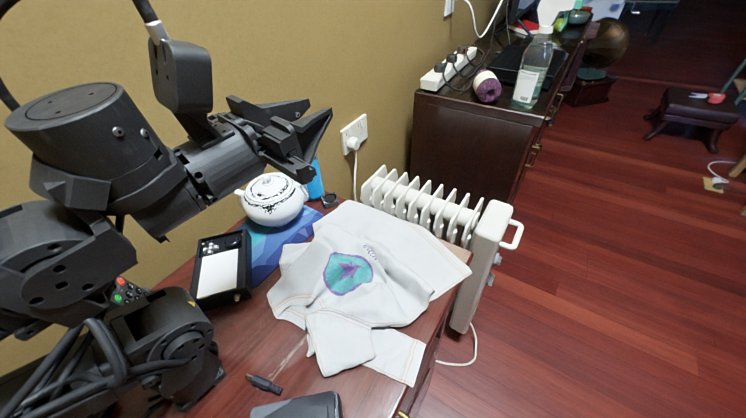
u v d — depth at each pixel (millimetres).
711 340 1118
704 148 1988
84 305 213
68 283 200
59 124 169
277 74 575
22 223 199
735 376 1031
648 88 2680
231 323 429
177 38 417
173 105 218
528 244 1476
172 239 510
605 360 1082
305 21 589
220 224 582
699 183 1743
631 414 965
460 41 1336
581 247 1449
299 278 462
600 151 2018
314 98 682
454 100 934
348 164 898
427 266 481
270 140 260
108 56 363
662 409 972
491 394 1020
